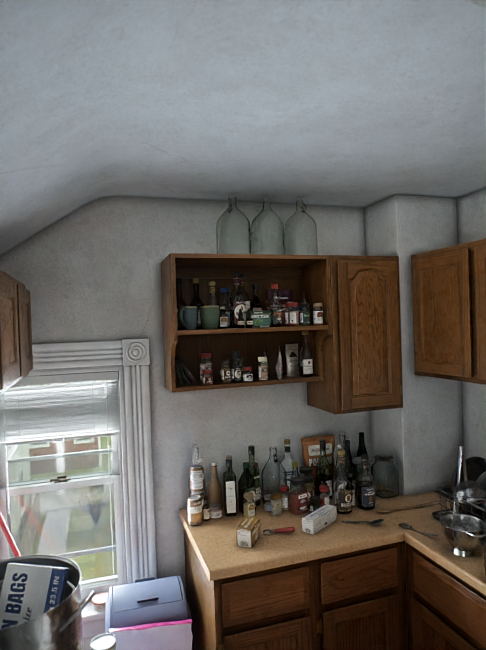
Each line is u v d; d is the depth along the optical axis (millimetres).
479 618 1587
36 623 1132
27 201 1635
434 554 1790
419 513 2153
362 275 2257
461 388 2483
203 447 2350
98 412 2211
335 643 1873
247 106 1349
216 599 1742
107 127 1426
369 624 1928
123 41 1003
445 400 2451
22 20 780
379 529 2005
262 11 934
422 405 2406
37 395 2134
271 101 1323
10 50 832
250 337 2417
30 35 829
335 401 2234
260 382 2229
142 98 1277
